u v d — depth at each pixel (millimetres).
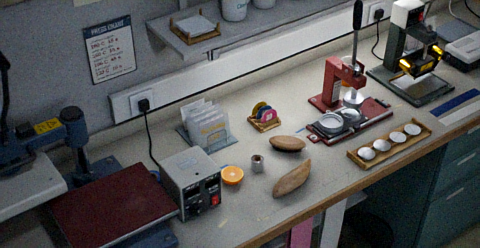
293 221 1803
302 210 1824
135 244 1684
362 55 2490
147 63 2001
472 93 2278
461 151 2283
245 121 2159
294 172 1876
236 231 1761
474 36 2452
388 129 2118
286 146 1994
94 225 1621
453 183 2407
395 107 2215
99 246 1571
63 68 1826
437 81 2304
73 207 1673
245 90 2305
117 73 1947
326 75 2134
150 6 1886
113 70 1932
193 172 1731
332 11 2396
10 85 1755
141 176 1766
